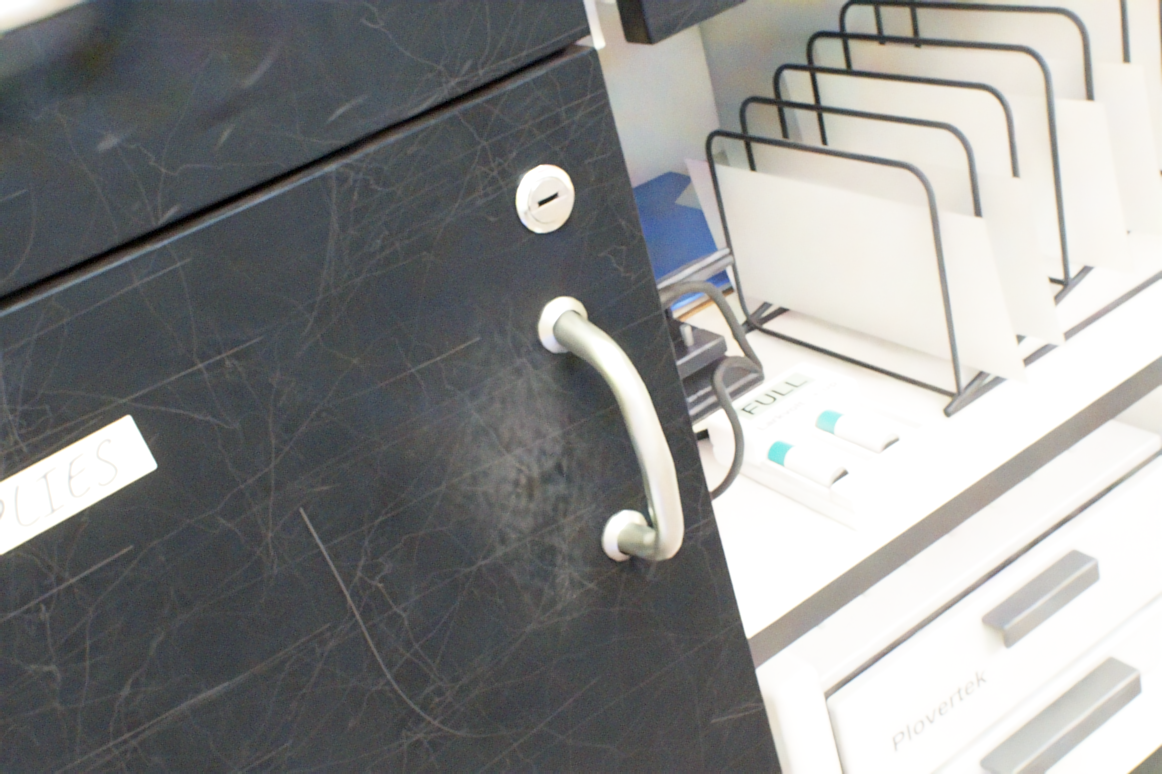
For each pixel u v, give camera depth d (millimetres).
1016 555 868
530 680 543
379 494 482
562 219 489
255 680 476
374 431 474
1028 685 828
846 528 694
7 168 388
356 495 477
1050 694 844
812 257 824
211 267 427
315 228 442
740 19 1118
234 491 452
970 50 934
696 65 1178
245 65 416
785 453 721
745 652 606
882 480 685
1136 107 731
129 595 442
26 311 401
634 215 509
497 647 530
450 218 468
